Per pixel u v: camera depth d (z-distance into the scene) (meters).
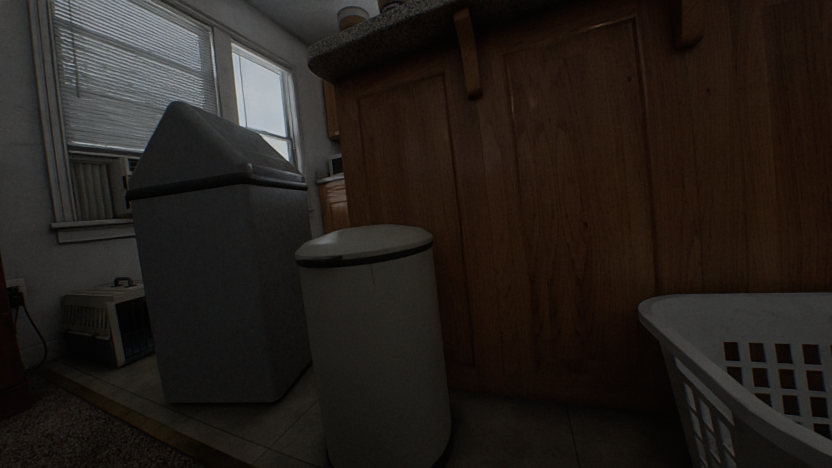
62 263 1.139
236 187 0.650
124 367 0.959
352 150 0.731
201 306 0.677
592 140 0.521
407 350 0.427
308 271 0.431
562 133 0.540
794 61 0.400
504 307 0.614
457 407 0.613
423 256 0.463
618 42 0.491
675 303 0.450
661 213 0.487
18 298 0.993
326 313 0.418
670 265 0.488
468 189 0.622
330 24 2.569
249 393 0.679
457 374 0.671
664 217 0.486
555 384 0.584
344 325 0.409
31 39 1.090
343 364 0.415
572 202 0.545
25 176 1.059
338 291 0.407
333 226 2.765
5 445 0.603
